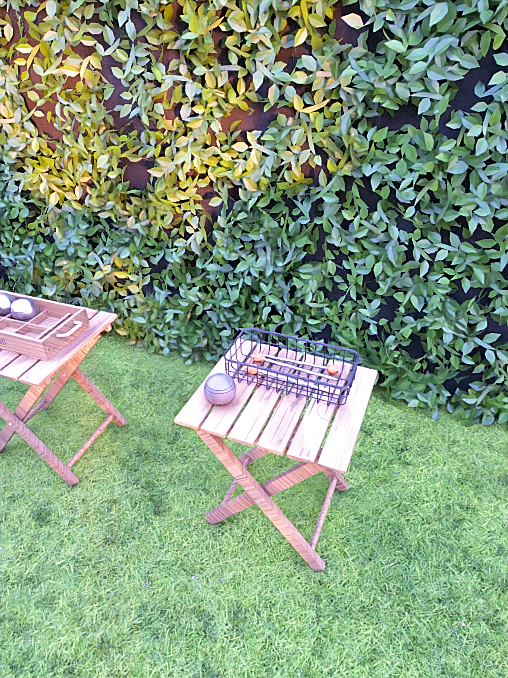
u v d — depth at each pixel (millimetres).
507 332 1489
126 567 1200
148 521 1311
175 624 1086
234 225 1625
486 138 1223
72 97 1529
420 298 1478
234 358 1216
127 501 1365
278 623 1088
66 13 1401
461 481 1421
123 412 1672
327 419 1033
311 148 1320
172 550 1239
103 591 1149
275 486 1107
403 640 1056
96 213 1723
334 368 1135
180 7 1318
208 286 1800
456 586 1157
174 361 1918
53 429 1602
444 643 1050
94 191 1653
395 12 1101
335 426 1015
